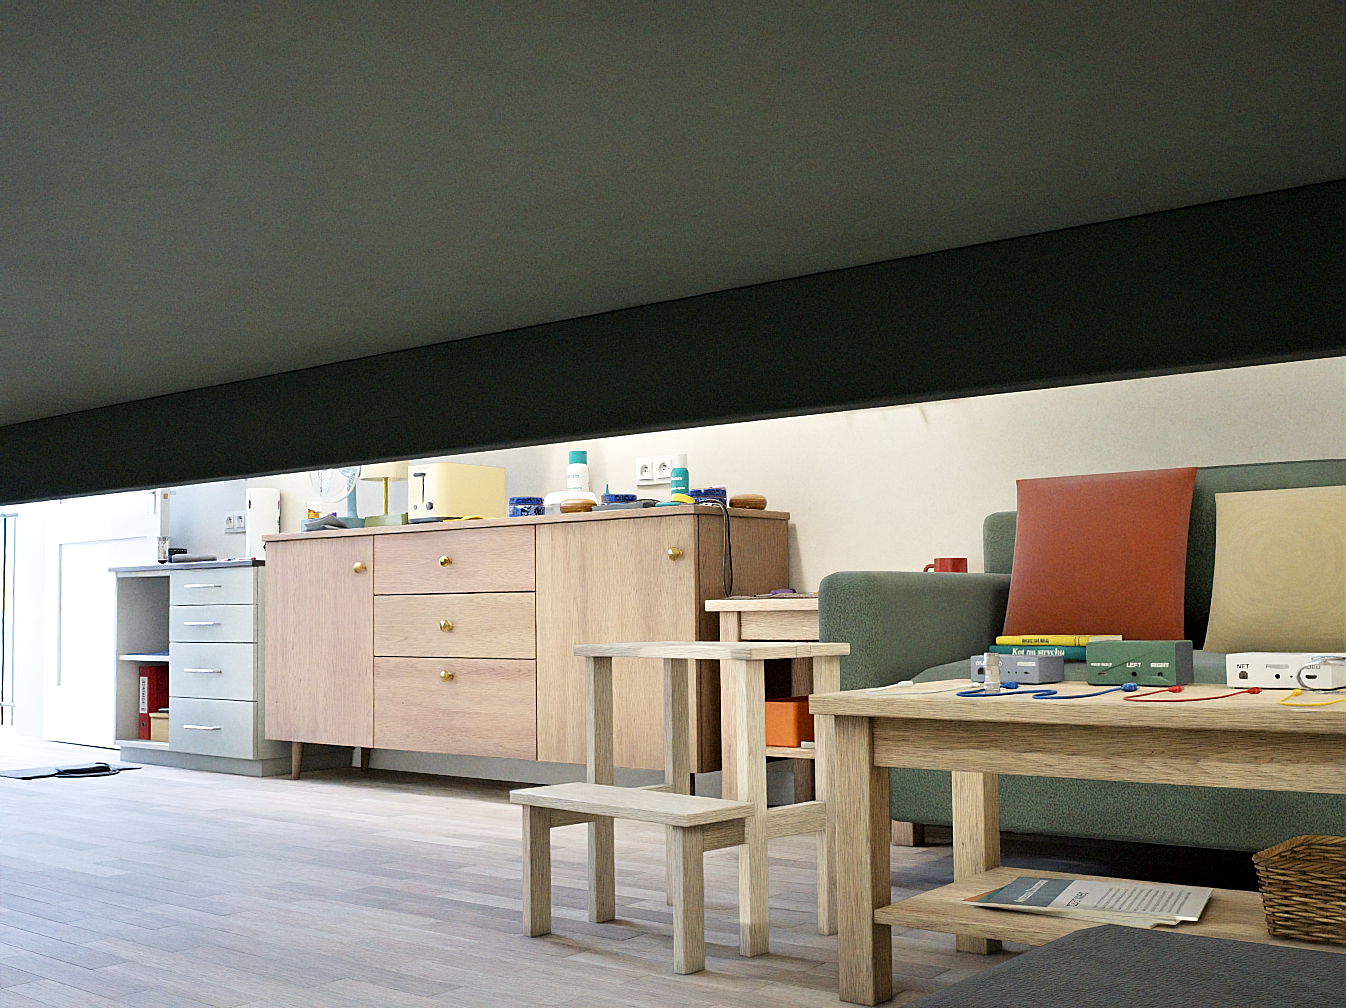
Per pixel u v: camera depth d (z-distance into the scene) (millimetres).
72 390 1042
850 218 610
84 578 5909
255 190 556
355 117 476
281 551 4607
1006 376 643
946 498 3617
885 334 683
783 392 718
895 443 3717
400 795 4183
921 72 442
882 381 683
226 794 4237
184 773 4805
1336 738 1569
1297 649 2638
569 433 808
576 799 2261
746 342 734
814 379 707
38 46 409
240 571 4739
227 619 4772
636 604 3666
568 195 571
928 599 2876
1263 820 2270
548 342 822
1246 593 2693
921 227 626
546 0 386
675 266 692
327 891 2746
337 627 4411
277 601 4608
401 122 482
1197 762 1664
